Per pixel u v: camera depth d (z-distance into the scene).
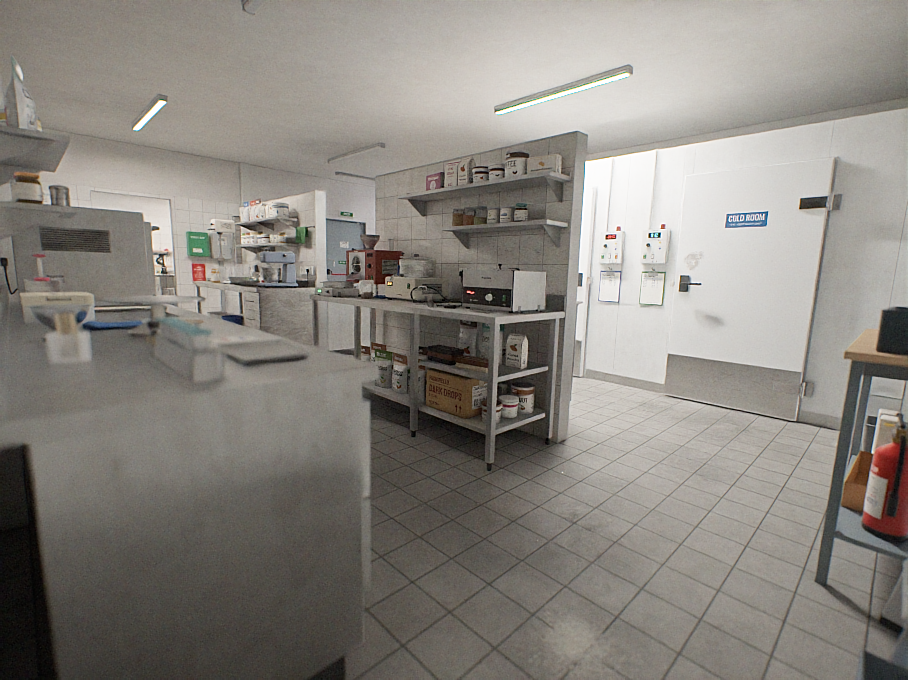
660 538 1.965
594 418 3.573
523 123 5.319
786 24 3.107
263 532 1.006
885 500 1.608
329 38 3.459
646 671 1.303
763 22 3.090
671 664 1.329
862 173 3.226
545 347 3.036
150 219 10.314
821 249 3.404
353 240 9.549
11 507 1.903
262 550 1.010
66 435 0.728
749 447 3.047
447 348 2.937
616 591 1.629
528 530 1.999
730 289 3.818
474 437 3.099
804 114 4.793
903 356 1.486
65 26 3.382
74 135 6.212
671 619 1.503
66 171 6.201
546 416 2.978
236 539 0.965
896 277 3.150
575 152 2.745
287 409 1.009
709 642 1.413
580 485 2.437
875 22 3.055
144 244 2.513
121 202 9.903
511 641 1.397
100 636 0.812
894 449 1.598
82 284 2.348
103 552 0.799
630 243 4.476
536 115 5.036
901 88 4.087
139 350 1.253
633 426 3.408
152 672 0.881
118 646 0.834
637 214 4.400
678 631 1.453
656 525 2.066
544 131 5.600
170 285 10.760
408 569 1.719
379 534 1.940
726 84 4.098
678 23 3.129
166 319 1.122
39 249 2.215
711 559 1.828
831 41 3.313
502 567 1.745
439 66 3.886
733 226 3.759
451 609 1.522
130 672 0.854
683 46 3.441
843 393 3.411
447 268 3.649
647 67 3.804
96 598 0.800
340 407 1.106
